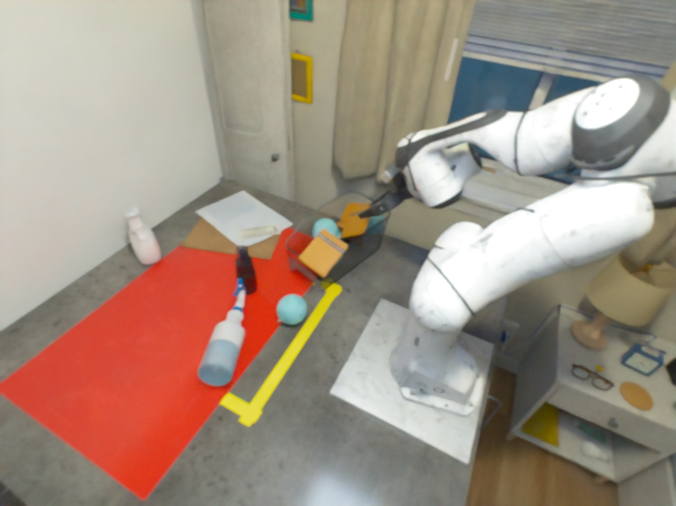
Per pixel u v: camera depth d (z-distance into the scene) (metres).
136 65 1.000
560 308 1.525
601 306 1.240
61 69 0.843
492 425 1.724
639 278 1.294
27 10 0.752
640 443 1.406
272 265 1.145
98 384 0.832
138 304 1.004
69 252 1.012
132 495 0.683
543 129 0.582
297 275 1.120
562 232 0.486
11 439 0.740
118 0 0.902
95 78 0.916
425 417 0.810
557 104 0.576
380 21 1.143
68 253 1.010
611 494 1.540
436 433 0.786
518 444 1.668
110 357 0.883
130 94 1.013
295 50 1.438
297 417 0.807
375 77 1.249
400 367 0.842
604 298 1.228
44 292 0.988
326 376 0.883
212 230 1.245
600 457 1.502
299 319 0.951
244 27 1.256
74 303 0.996
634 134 0.423
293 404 0.828
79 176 0.965
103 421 0.774
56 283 1.009
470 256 0.578
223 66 1.380
